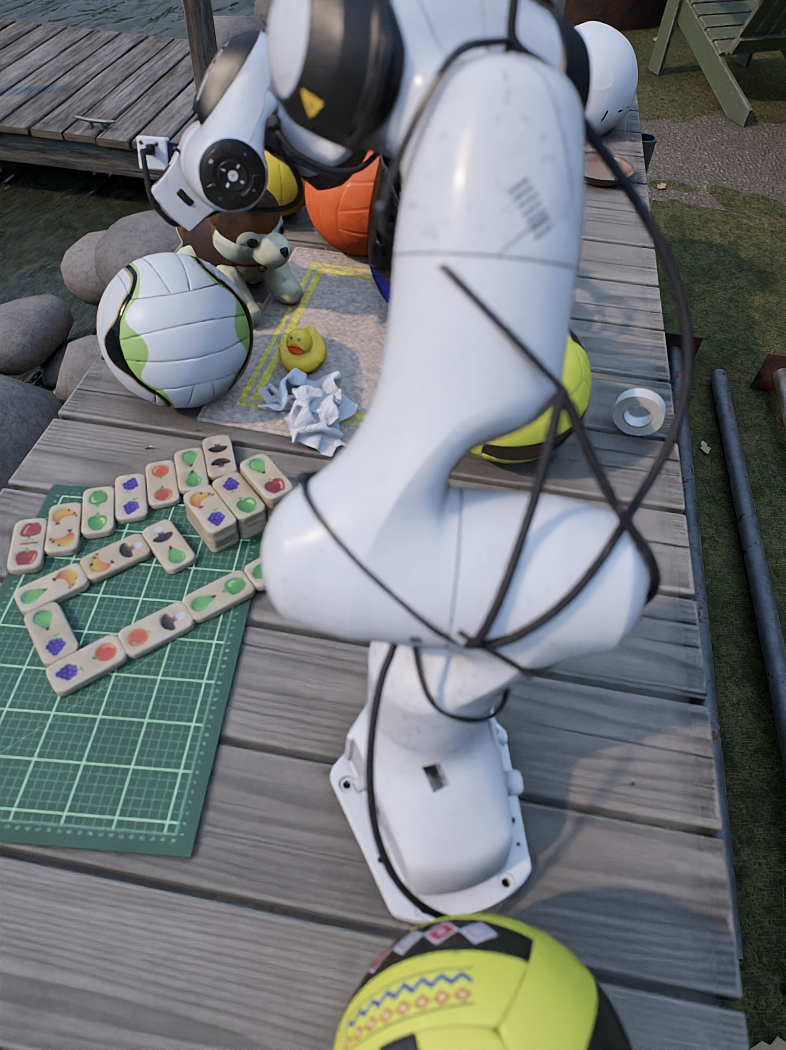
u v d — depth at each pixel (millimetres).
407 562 427
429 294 393
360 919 645
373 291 1281
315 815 700
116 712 755
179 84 3258
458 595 430
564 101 373
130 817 687
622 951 635
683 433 1773
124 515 914
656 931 646
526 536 419
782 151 3056
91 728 743
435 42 400
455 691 514
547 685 800
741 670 1433
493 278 379
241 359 995
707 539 1650
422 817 614
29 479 969
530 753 748
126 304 916
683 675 813
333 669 803
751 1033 1046
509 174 367
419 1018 437
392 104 407
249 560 889
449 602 431
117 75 3303
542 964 466
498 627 437
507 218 372
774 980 1090
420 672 530
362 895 656
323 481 449
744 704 1385
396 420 416
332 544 431
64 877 656
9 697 761
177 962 616
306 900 652
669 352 1986
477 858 620
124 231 2183
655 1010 607
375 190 1071
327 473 453
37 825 679
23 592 834
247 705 771
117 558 870
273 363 1139
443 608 433
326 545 432
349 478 433
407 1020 439
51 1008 592
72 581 848
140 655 794
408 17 392
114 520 912
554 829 700
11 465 1463
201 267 952
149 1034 584
